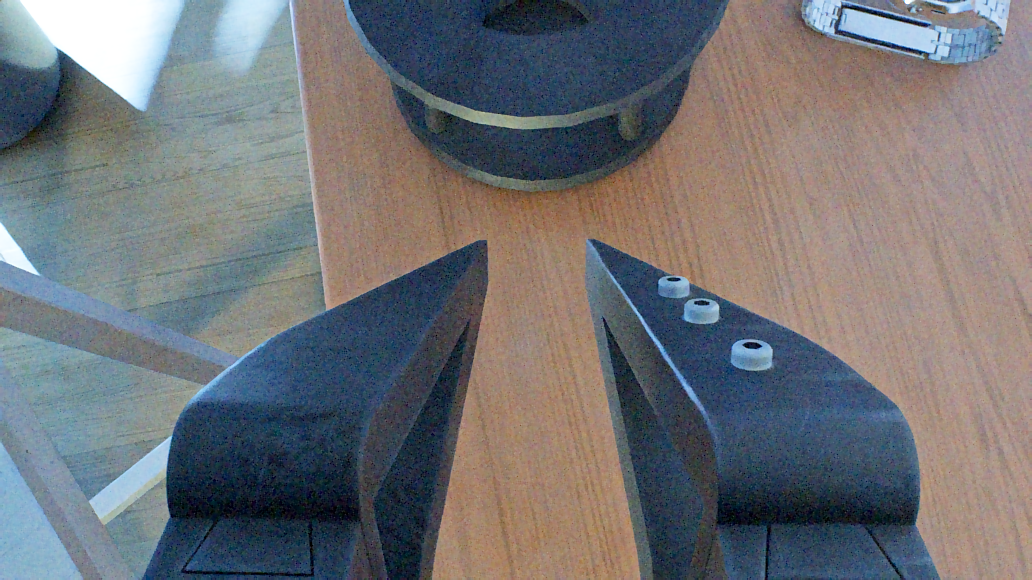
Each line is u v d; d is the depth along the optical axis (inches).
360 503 2.87
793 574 2.68
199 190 45.68
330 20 12.61
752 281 11.10
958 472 10.27
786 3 12.21
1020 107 11.54
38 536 12.52
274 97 46.97
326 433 2.89
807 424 2.85
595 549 10.29
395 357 3.49
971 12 10.38
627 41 9.19
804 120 11.68
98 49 48.60
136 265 44.69
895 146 11.50
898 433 2.82
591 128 11.44
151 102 47.39
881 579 2.65
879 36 11.89
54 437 42.37
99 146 46.82
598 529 10.35
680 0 9.29
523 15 12.14
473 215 11.60
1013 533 10.03
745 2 12.26
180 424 2.92
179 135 46.69
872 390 3.03
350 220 11.69
